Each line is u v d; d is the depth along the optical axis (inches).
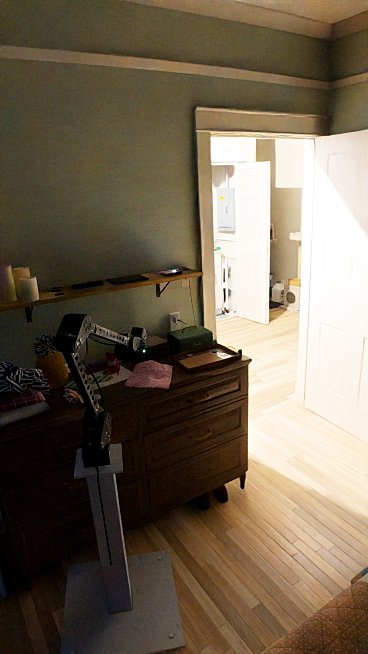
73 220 80.68
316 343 122.40
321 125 106.50
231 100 91.89
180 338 91.43
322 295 116.54
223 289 247.86
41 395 71.58
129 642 64.42
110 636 65.48
